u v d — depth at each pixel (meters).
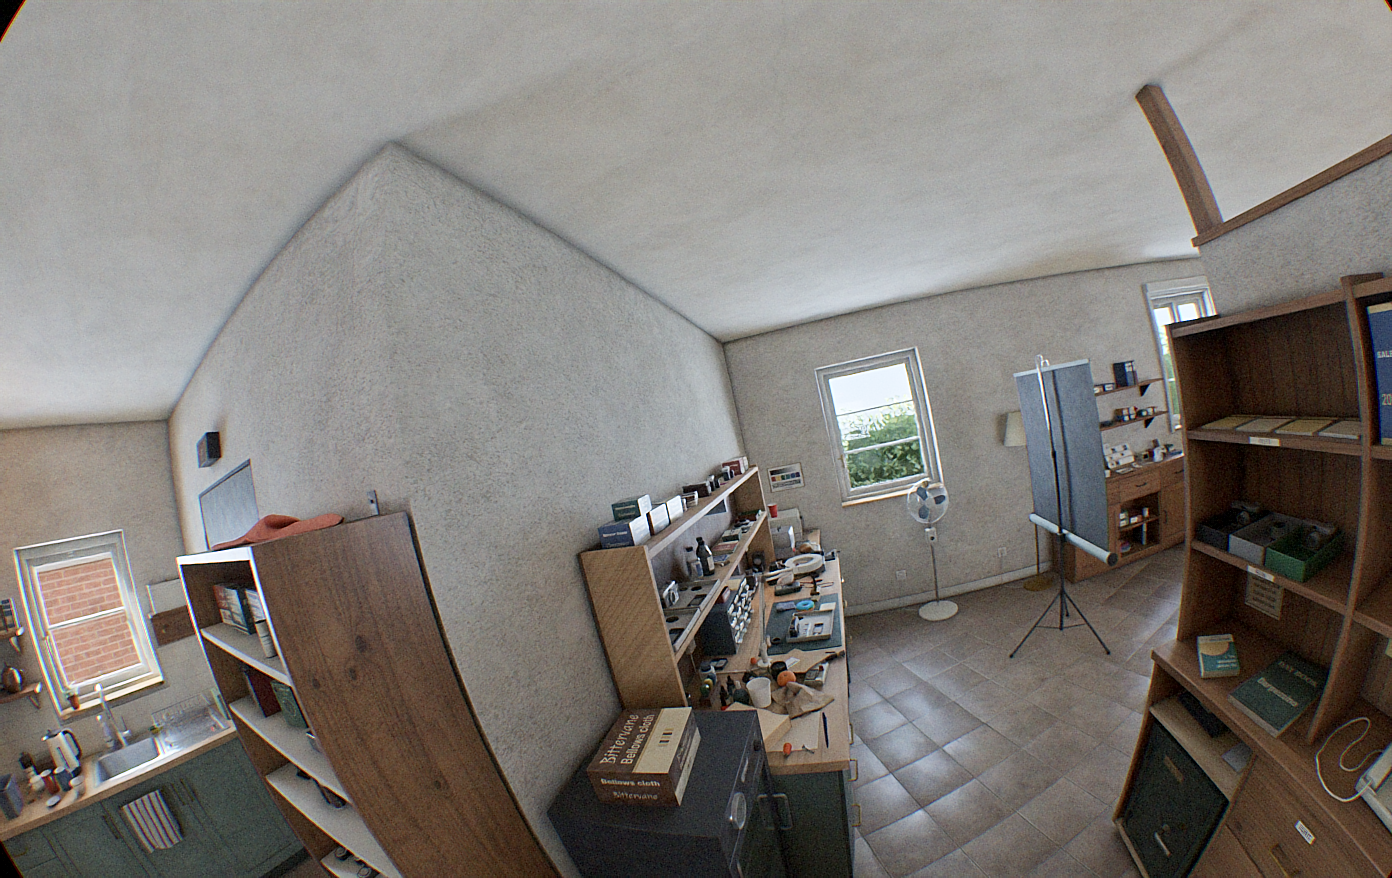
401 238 0.738
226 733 1.022
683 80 0.796
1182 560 2.256
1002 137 1.082
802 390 3.748
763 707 1.391
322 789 0.590
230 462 0.989
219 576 0.721
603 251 1.619
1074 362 1.835
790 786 1.083
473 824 0.571
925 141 1.134
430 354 0.803
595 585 1.170
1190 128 0.748
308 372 0.785
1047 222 1.859
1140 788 0.729
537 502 1.071
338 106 0.524
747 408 3.876
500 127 0.797
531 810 0.718
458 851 0.509
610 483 1.465
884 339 3.544
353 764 0.421
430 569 0.705
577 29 0.584
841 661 1.575
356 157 0.686
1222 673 0.544
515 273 1.138
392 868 0.455
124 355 0.706
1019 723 1.702
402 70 0.524
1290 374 0.457
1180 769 0.565
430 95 0.619
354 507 0.750
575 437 1.311
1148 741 0.787
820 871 1.072
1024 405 2.602
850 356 3.627
